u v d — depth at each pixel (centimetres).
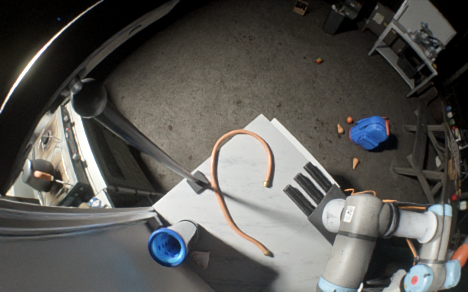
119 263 22.5
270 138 62.6
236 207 53.8
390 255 87.3
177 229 34.5
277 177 57.7
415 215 14.6
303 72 183.0
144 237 38.9
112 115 10.3
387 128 110.3
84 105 7.4
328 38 219.8
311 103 167.4
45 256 9.0
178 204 53.3
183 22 214.0
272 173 58.1
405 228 14.6
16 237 5.6
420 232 12.6
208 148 146.2
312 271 45.6
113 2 5.1
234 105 161.7
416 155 105.1
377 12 189.0
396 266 100.3
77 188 48.0
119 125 11.5
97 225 21.5
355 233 17.8
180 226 38.3
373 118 121.0
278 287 43.8
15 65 189.6
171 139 147.7
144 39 199.3
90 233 21.0
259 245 48.2
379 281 24.6
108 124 10.5
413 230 13.6
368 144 135.1
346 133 157.3
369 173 142.6
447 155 73.7
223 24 212.0
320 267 46.0
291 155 60.6
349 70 193.9
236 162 59.0
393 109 177.8
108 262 20.2
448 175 65.9
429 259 9.2
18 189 31.5
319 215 49.8
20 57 197.4
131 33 7.3
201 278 44.7
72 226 15.5
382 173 142.8
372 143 130.4
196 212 52.7
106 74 175.8
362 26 271.2
